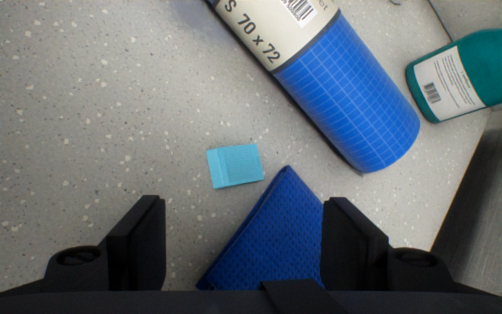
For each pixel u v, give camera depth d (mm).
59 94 215
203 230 245
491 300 56
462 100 395
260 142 290
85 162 214
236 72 293
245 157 270
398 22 459
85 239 204
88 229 206
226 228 255
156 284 114
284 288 56
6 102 199
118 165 224
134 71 245
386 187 365
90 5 239
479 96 383
